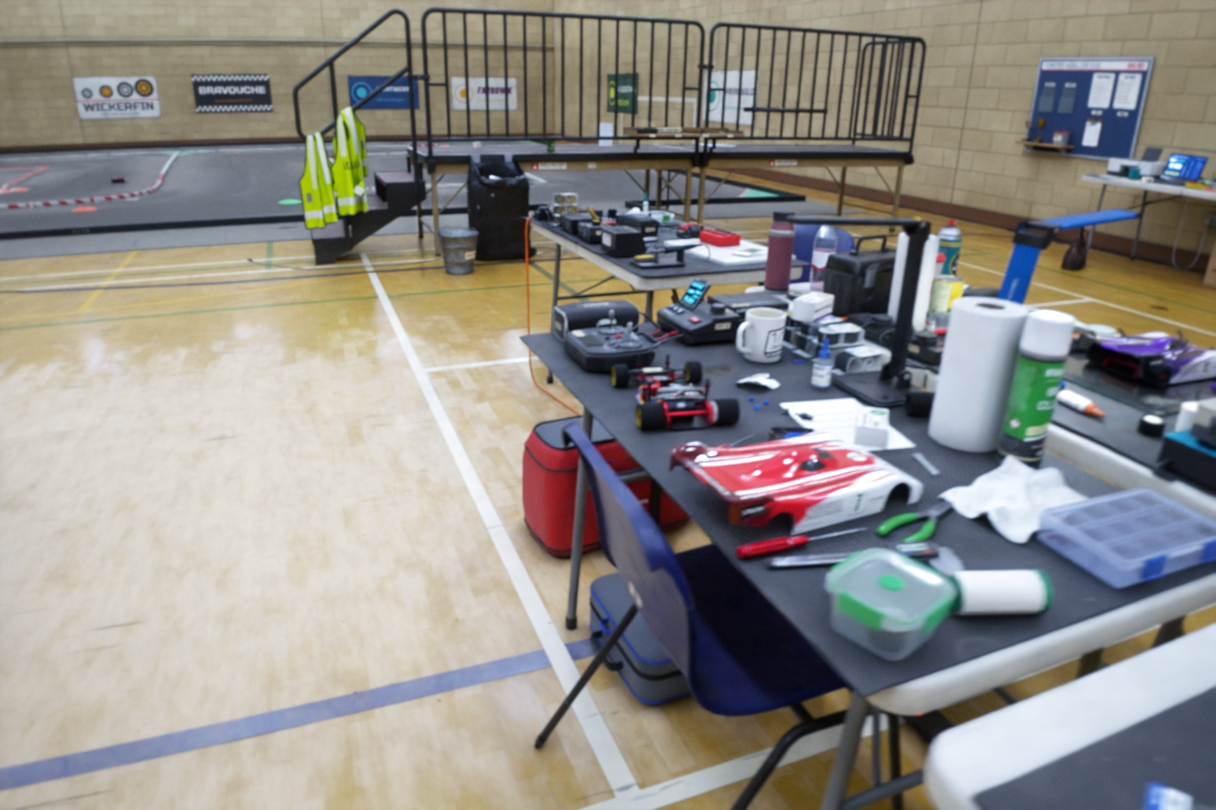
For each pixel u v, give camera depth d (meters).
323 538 2.317
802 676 1.150
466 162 6.045
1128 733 0.669
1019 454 1.157
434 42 19.908
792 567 0.916
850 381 1.476
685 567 1.424
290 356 3.883
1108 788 0.613
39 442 2.893
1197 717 0.685
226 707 1.664
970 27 8.294
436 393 3.440
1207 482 1.106
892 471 1.058
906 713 0.756
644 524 0.960
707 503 1.058
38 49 16.845
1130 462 1.201
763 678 1.154
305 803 1.441
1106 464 1.233
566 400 3.388
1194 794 0.604
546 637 1.915
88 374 3.600
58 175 12.342
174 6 17.553
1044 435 1.144
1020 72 7.796
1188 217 6.421
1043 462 1.189
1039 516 1.018
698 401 1.351
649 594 1.134
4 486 2.562
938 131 8.943
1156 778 0.621
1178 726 0.675
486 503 2.533
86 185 10.932
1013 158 8.028
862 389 1.437
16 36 16.596
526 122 6.069
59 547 2.227
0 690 1.676
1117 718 0.692
